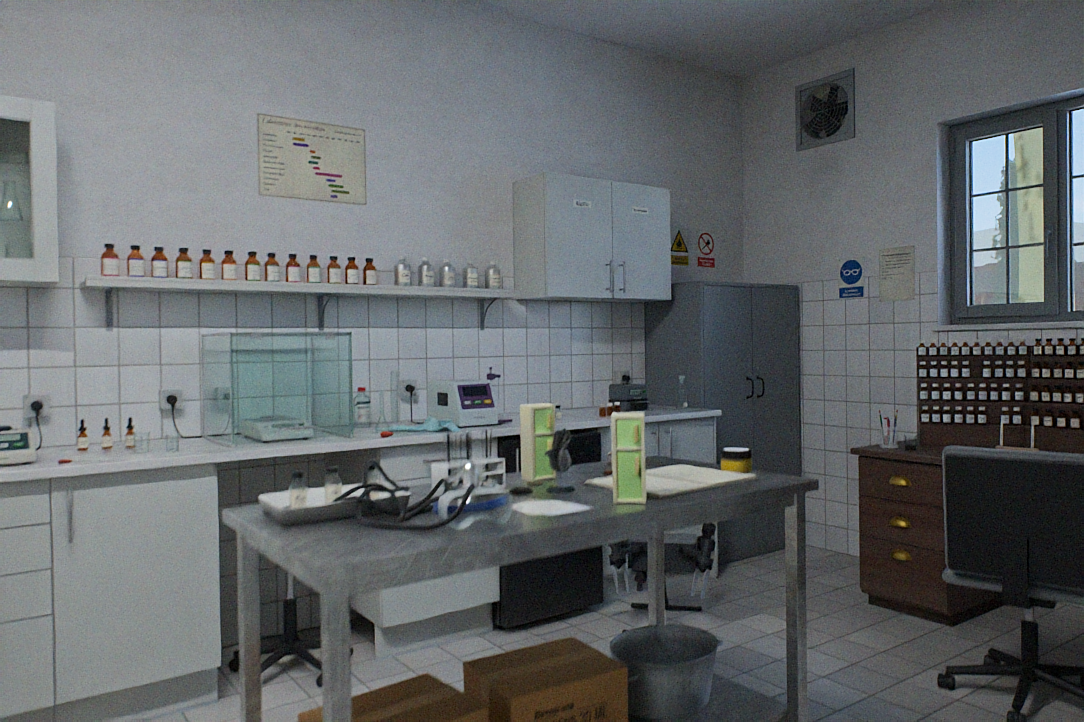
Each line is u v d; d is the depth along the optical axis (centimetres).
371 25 376.1
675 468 231.5
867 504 374.3
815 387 485.9
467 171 406.5
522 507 185.1
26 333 297.0
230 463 339.4
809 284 488.0
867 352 457.4
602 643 336.1
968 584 270.9
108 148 312.5
